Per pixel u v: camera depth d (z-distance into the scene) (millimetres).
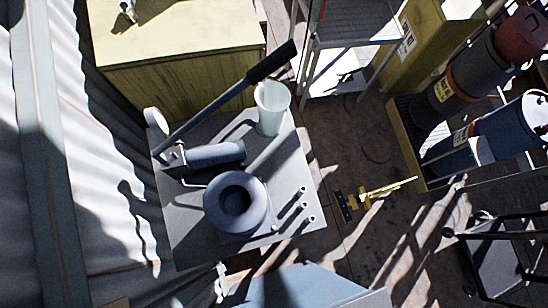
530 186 1847
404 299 1481
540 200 1844
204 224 576
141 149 677
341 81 1461
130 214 520
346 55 1519
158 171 576
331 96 1630
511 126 967
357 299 512
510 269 1442
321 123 1579
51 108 308
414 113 1504
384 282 1475
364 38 1037
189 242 563
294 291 767
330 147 1561
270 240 599
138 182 584
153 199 675
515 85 2022
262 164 627
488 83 1059
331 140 1571
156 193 684
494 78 1024
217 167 605
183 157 505
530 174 1193
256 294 883
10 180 261
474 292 1462
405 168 1643
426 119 1456
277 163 635
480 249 1421
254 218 445
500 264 1433
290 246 1406
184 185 541
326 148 1554
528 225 1776
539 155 1929
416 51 1313
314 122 1571
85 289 289
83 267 296
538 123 935
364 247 1488
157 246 605
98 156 455
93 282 346
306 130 1549
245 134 633
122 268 422
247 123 639
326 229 1462
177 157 502
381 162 1613
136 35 438
